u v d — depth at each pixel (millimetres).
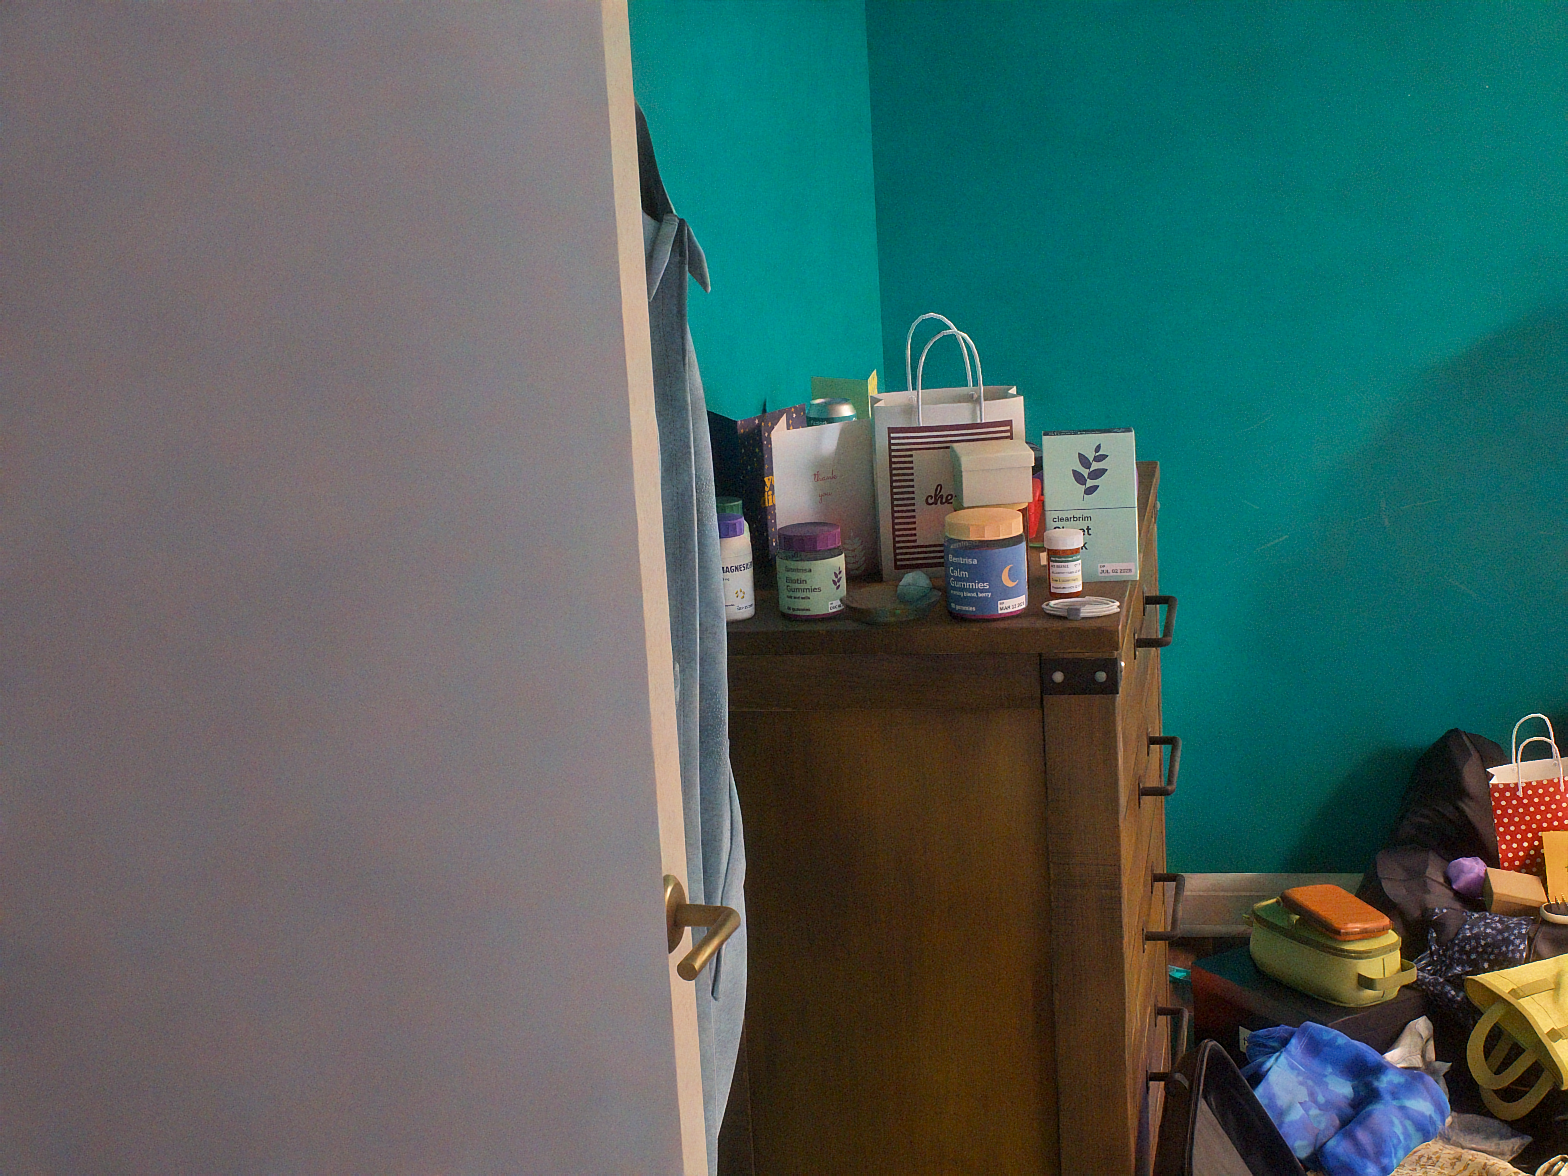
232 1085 593
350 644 674
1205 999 4354
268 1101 614
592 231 922
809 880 2994
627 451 966
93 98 531
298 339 642
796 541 2932
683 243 2447
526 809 829
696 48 3332
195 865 575
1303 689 4802
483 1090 779
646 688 989
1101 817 2909
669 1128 1012
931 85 4676
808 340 4066
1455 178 4560
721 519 2957
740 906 2714
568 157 892
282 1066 623
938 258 4742
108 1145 529
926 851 2963
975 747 2927
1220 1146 3249
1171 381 4720
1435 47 4518
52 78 513
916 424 3068
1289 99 4578
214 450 590
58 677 512
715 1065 2726
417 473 730
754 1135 3075
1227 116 4602
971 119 4678
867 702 2928
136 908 545
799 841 2986
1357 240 4611
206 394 586
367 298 692
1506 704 4745
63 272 517
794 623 2947
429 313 742
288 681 632
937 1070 3019
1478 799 4561
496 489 803
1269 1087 3970
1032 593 3017
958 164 4699
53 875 508
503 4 819
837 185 4349
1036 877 2948
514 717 818
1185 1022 3481
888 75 4685
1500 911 4323
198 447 581
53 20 514
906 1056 3021
